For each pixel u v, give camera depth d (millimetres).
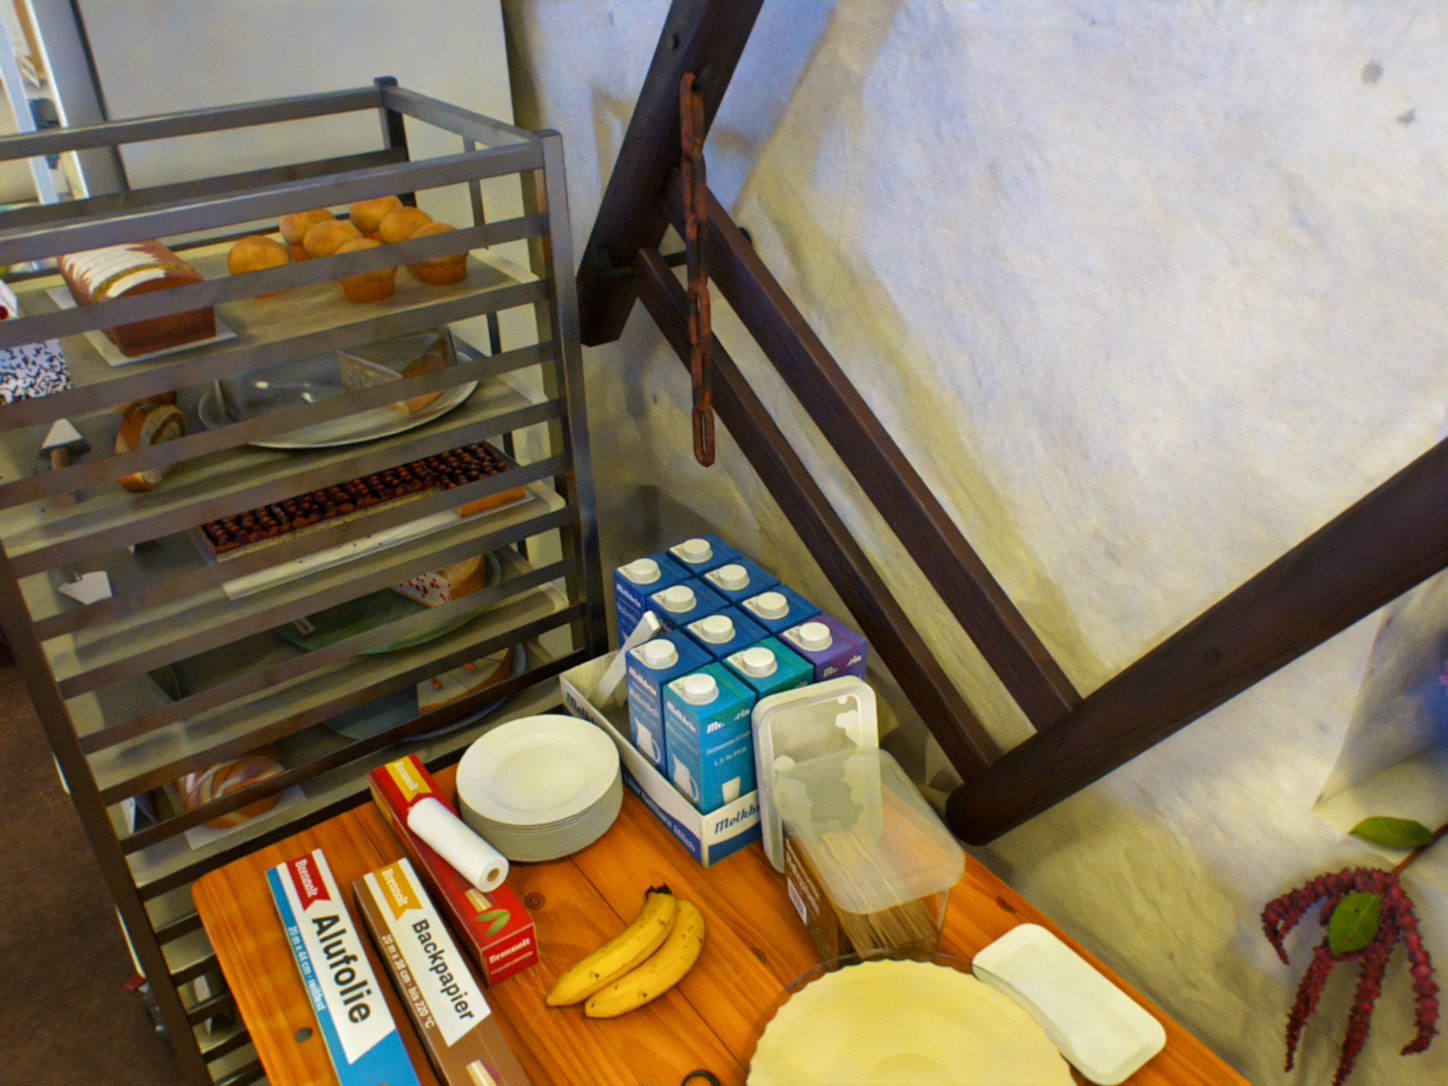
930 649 1449
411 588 1529
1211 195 952
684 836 1283
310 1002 1111
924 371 1296
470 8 1707
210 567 1199
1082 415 1135
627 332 1823
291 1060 1082
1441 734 1134
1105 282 1064
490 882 1172
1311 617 869
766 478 1379
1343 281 888
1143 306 1038
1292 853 1093
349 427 1325
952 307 1231
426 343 1340
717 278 1286
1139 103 979
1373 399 905
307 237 1337
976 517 1305
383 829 1334
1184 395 1032
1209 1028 1254
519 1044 1090
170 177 1568
